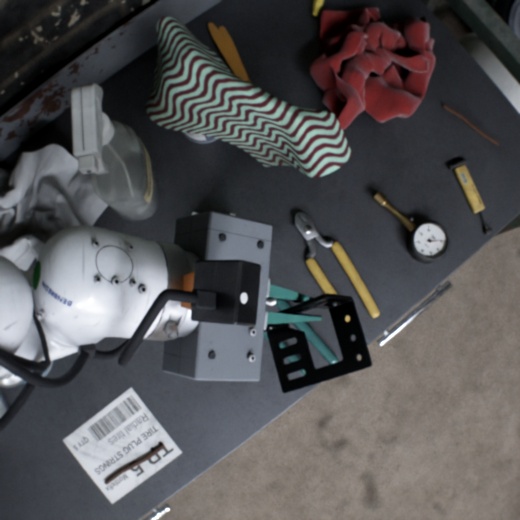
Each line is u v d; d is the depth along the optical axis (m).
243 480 1.572
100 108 0.508
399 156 0.749
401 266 0.734
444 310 1.631
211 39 0.763
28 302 0.326
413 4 0.775
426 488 1.575
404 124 0.754
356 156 0.748
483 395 1.606
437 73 0.763
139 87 0.754
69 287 0.350
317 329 0.724
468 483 1.578
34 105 0.681
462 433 1.594
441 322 1.627
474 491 1.575
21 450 0.700
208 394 0.713
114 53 0.708
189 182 0.741
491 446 1.590
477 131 0.752
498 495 1.574
